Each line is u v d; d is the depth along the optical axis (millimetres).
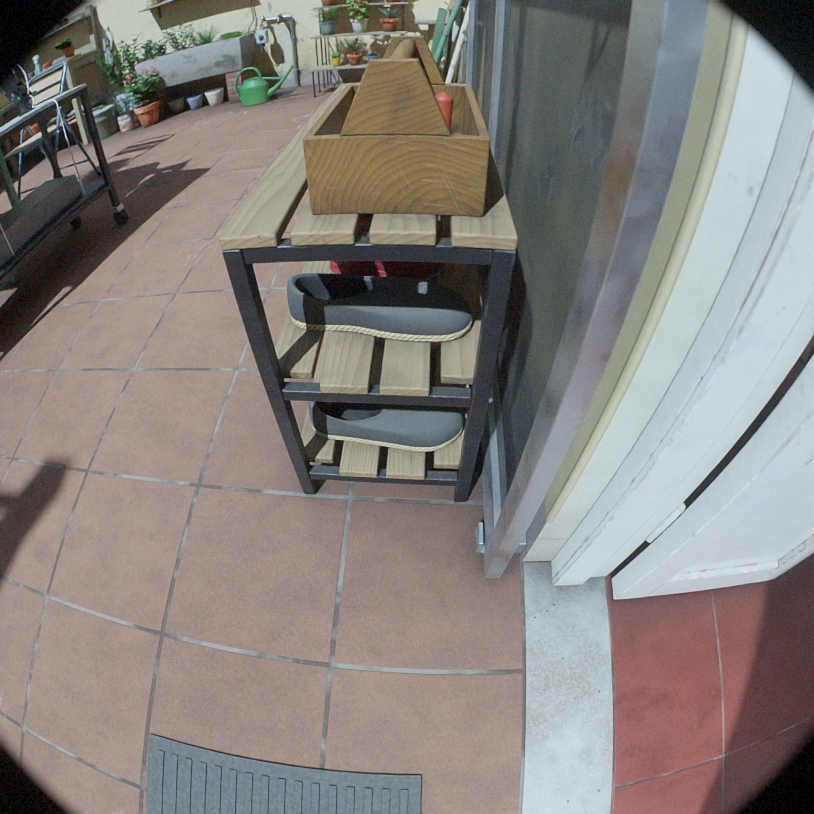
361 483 839
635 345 353
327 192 409
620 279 261
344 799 498
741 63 151
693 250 269
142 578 711
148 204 1643
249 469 856
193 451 881
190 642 648
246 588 713
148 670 607
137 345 1081
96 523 772
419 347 623
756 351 277
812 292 224
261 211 442
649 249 240
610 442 459
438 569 738
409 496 822
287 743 555
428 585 722
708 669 585
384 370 598
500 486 704
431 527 785
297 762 536
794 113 155
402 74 311
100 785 452
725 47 153
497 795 500
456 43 1212
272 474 850
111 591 689
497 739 560
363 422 747
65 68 1386
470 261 429
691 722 531
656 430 405
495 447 752
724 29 146
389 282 626
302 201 1521
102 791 446
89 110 1119
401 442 760
